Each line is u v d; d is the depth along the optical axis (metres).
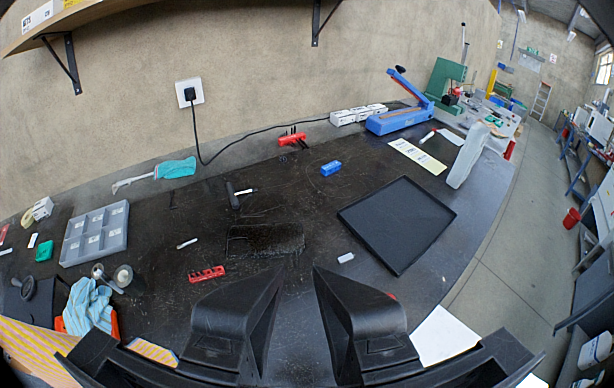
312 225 0.454
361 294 0.072
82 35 0.279
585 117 2.323
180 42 0.495
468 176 0.625
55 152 0.345
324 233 0.438
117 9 0.295
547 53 3.627
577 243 0.973
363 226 0.453
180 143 0.659
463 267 0.354
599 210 0.706
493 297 0.870
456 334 0.274
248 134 0.755
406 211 0.492
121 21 0.346
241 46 0.614
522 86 3.775
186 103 0.578
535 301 0.728
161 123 0.583
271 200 0.508
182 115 0.617
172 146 0.645
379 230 0.445
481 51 1.732
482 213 0.482
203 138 0.704
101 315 0.180
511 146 1.784
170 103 0.572
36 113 0.247
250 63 0.665
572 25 2.001
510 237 1.245
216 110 0.683
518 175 1.991
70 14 0.150
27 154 0.249
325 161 0.654
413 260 0.378
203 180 0.547
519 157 2.392
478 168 0.668
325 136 0.783
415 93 0.841
